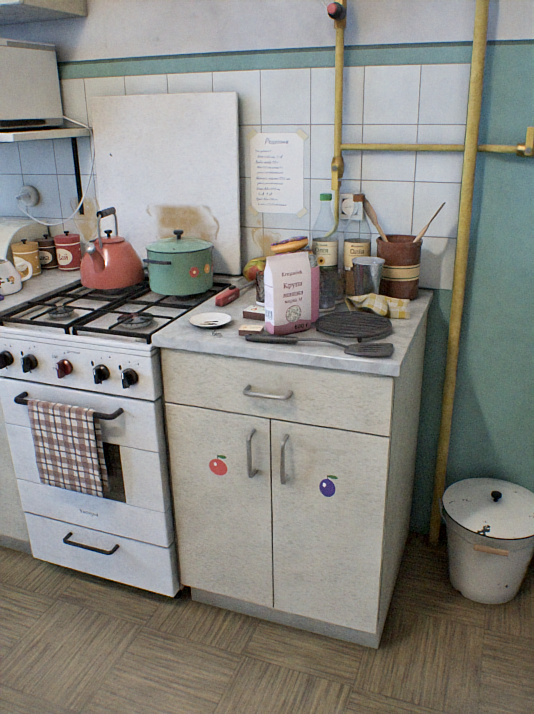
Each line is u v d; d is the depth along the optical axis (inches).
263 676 61.13
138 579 68.77
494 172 63.70
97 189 80.68
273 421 56.30
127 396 59.95
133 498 64.36
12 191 85.55
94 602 70.85
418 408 73.92
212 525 63.30
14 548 79.53
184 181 73.78
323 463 56.00
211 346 55.26
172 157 73.34
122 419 61.08
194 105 70.39
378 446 53.44
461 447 75.65
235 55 68.70
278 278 54.26
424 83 62.91
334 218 69.49
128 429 61.26
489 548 64.58
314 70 66.21
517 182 63.26
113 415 59.28
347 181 69.15
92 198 81.42
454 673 60.95
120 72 74.10
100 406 61.50
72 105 77.70
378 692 59.13
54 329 63.43
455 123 63.22
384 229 69.58
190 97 70.25
